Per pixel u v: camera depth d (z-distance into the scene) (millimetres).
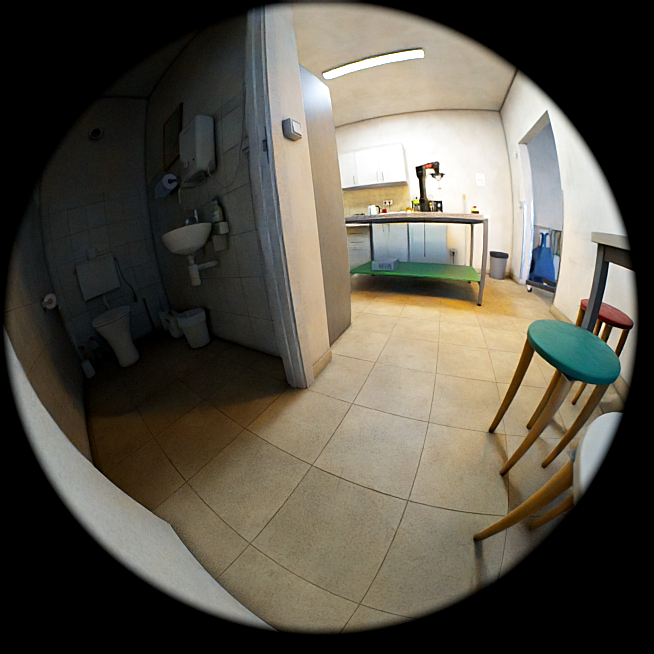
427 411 741
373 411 796
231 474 561
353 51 1037
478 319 1404
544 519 164
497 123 1622
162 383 1050
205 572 222
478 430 588
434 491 437
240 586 215
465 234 2679
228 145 846
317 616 151
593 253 625
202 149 818
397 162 2560
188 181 976
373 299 2076
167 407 861
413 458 564
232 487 514
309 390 963
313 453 643
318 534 376
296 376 965
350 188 3218
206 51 568
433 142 2347
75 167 749
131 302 1628
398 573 239
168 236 876
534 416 478
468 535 274
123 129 999
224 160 899
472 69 887
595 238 256
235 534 363
